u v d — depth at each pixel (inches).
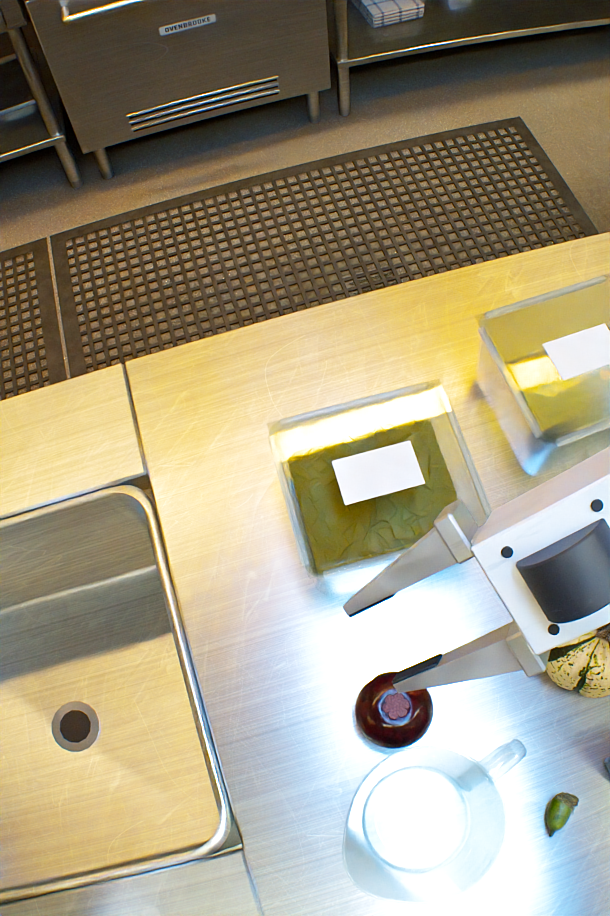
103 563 38.79
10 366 78.13
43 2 64.27
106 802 35.77
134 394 34.40
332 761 27.25
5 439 33.87
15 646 39.44
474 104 91.28
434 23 85.84
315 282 80.00
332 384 33.97
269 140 90.20
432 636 29.00
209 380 34.45
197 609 30.03
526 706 27.60
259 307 79.34
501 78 93.41
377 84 93.82
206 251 82.80
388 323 35.17
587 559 13.43
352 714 27.94
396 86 93.46
